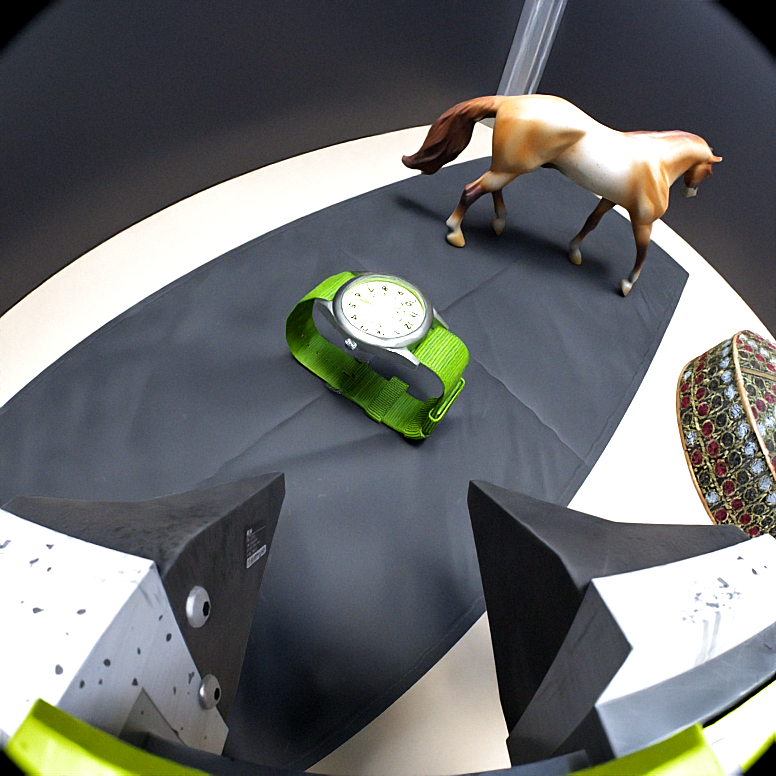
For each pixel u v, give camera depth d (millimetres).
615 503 185
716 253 355
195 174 256
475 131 413
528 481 185
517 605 55
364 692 127
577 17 273
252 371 194
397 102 338
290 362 200
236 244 242
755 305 339
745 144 230
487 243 277
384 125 356
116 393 176
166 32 138
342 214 270
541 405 209
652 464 201
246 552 65
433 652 140
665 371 244
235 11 155
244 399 186
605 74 315
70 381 174
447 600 152
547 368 223
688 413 213
